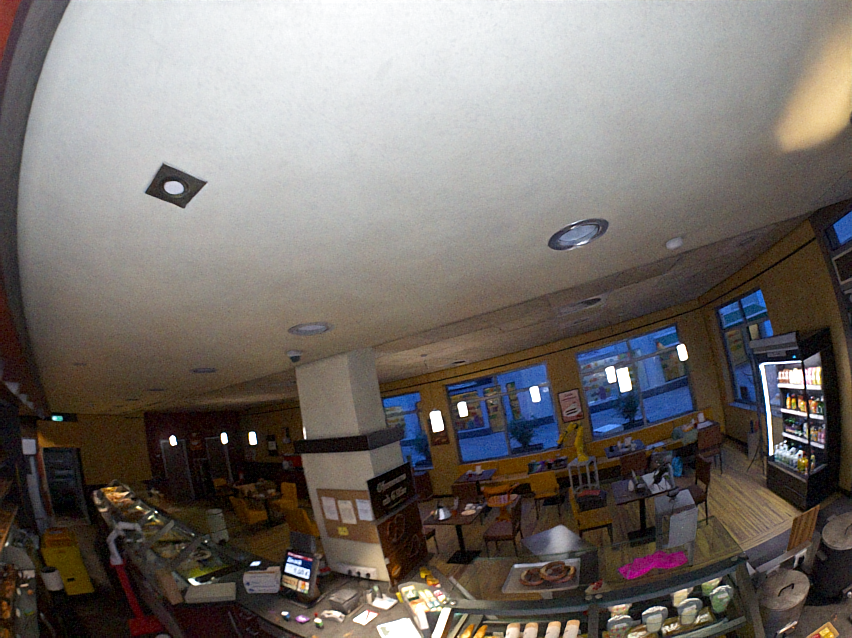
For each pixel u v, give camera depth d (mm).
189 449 8324
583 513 3339
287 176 602
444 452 7064
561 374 6230
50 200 334
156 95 299
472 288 1592
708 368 4819
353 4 282
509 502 4565
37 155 228
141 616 1471
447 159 661
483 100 503
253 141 481
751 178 766
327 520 2379
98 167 354
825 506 1012
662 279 2815
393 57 387
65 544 1641
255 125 447
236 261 873
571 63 414
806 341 1615
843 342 1223
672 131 579
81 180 352
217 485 7396
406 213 849
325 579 2126
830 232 1279
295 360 2166
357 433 2400
